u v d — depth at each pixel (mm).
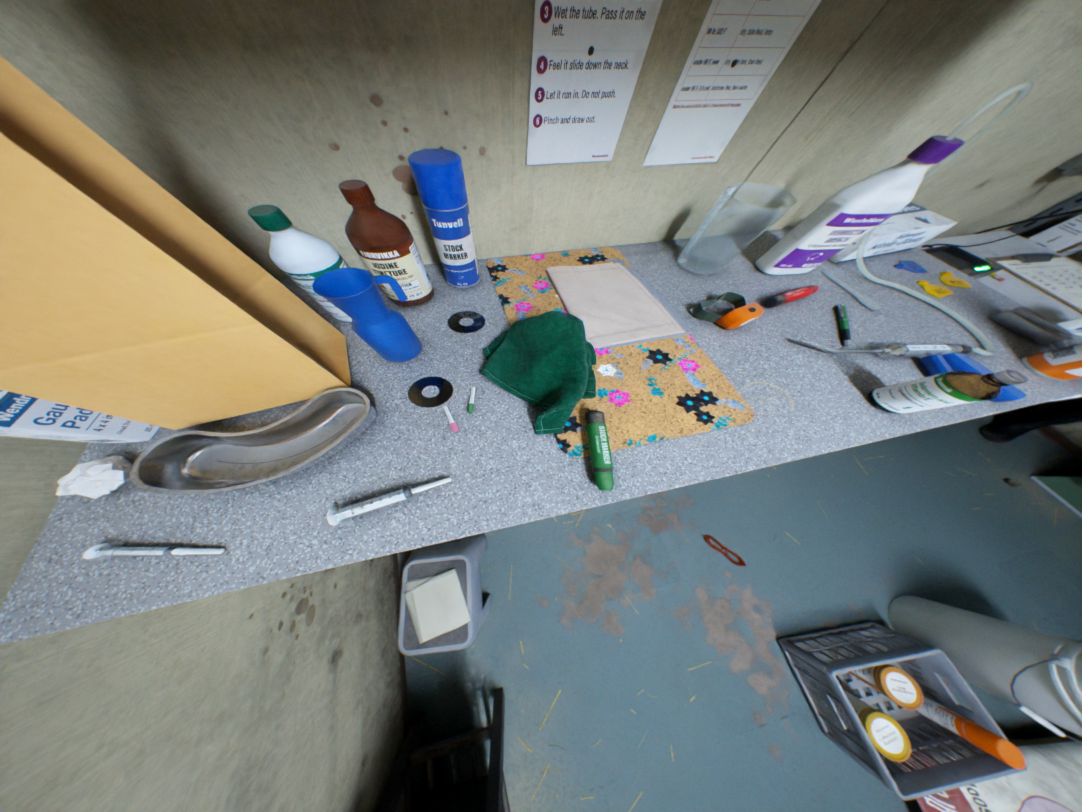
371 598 763
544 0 243
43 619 229
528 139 342
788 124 389
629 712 795
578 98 313
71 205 139
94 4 205
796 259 468
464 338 406
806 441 334
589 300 438
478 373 373
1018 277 620
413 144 325
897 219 507
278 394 309
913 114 411
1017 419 1275
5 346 183
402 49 254
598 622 900
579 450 317
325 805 475
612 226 502
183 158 297
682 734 775
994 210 694
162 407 273
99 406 248
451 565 798
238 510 277
